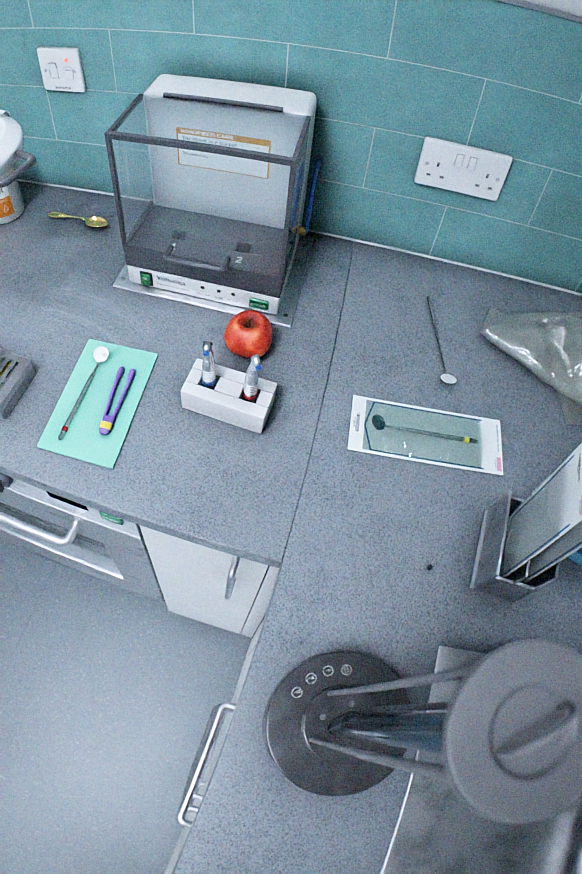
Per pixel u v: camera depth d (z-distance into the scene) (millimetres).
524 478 643
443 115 738
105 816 1013
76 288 941
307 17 711
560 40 579
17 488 858
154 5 778
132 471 709
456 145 757
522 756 155
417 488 656
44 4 834
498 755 158
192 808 561
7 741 1147
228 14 750
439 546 600
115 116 966
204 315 881
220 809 427
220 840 403
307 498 664
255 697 509
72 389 798
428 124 759
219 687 1233
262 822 413
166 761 1108
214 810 427
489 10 597
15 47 919
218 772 456
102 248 1006
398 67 713
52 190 1143
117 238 1022
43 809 1024
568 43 576
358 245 968
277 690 484
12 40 910
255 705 503
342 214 947
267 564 636
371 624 549
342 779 413
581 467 427
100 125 993
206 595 987
